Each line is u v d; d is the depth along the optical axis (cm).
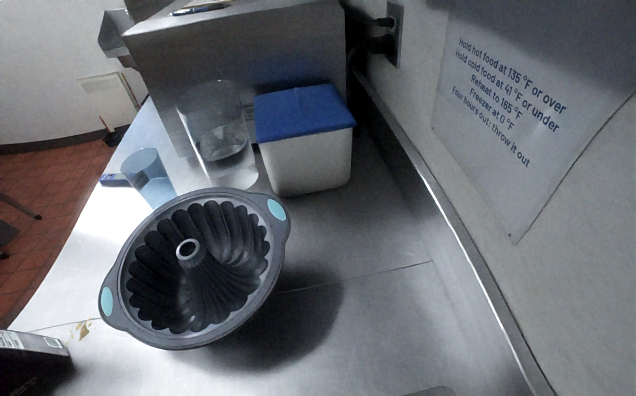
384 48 47.8
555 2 17.8
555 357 23.4
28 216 183.5
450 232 38.2
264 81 56.1
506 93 24.7
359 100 72.7
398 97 53.3
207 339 28.7
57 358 34.9
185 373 35.2
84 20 184.2
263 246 43.7
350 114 48.0
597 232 18.1
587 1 16.1
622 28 14.8
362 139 68.6
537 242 24.7
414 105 47.2
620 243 16.7
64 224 176.3
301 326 39.9
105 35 176.2
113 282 33.4
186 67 49.7
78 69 205.3
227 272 41.6
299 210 54.5
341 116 47.6
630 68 14.7
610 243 17.3
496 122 27.4
